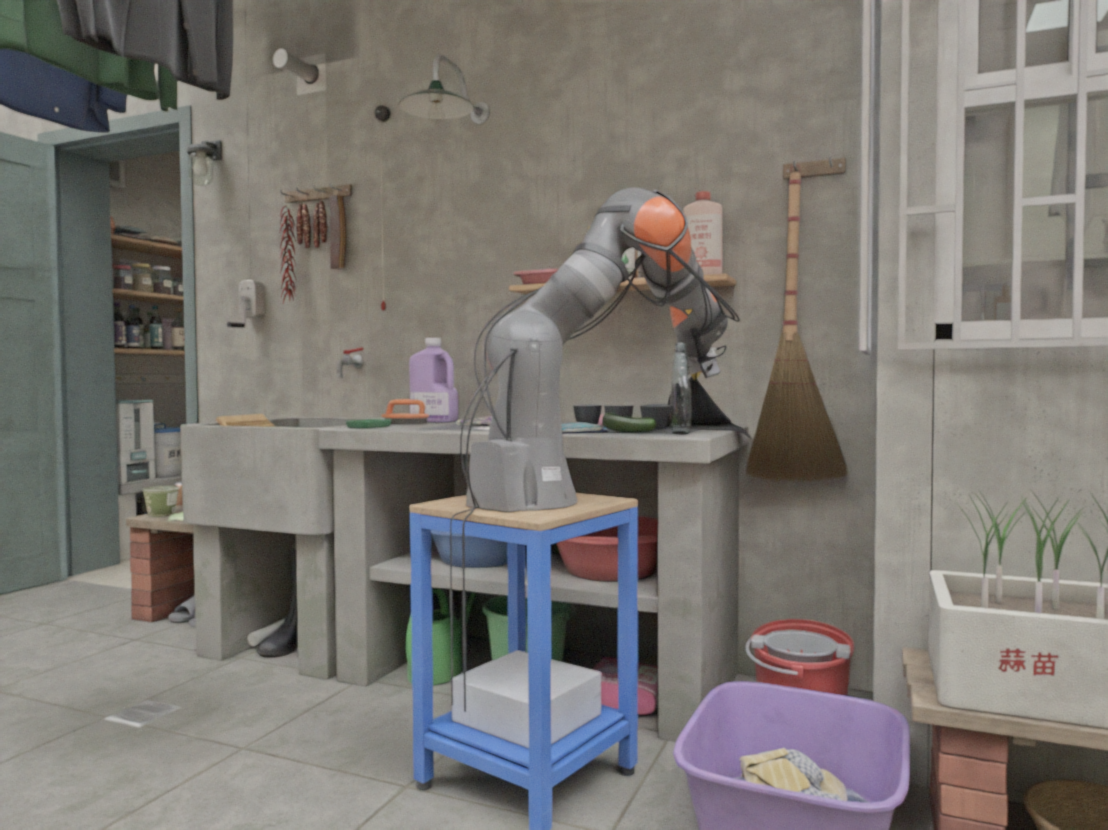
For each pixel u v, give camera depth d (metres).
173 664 2.641
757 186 2.455
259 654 2.694
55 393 3.700
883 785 1.736
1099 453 1.674
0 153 3.466
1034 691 1.427
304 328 3.163
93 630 3.003
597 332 2.679
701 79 2.509
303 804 1.770
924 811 1.728
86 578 3.787
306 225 3.064
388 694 2.381
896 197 1.807
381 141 2.986
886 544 1.845
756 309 2.471
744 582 2.519
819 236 2.389
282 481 2.471
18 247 3.541
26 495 3.587
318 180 3.107
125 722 2.190
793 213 2.360
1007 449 1.740
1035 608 1.499
